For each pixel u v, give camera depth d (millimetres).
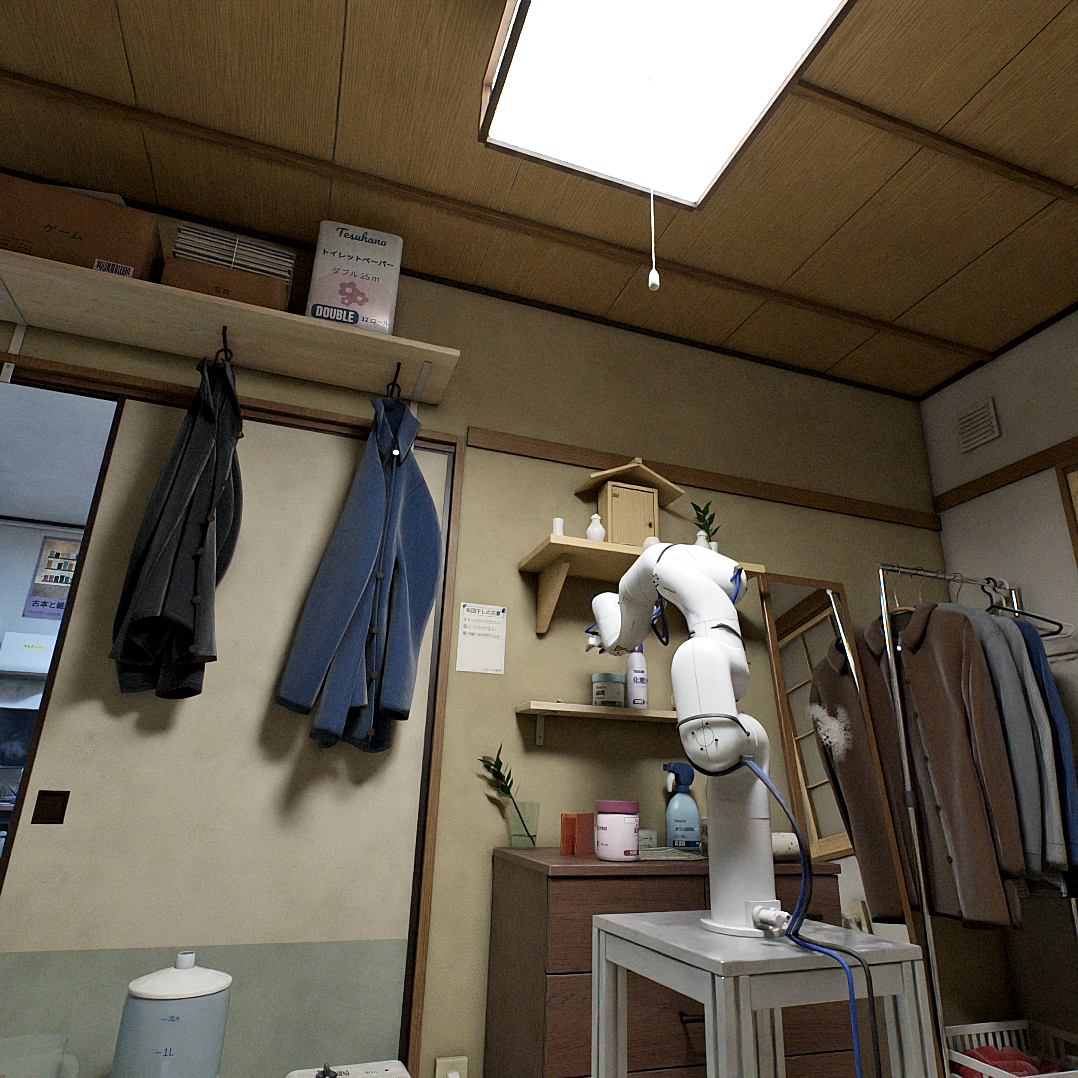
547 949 1343
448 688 1830
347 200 1908
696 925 1074
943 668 1851
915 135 1646
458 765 1781
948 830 1798
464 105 1631
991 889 1644
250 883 1576
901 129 1632
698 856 1577
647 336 2407
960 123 1638
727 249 2037
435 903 1670
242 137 1733
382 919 1641
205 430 1661
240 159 1795
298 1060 1509
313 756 1695
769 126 1658
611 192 1858
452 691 1831
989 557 2389
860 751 1925
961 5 1393
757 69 1085
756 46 1051
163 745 1599
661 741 1982
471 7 1425
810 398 2576
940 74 1527
